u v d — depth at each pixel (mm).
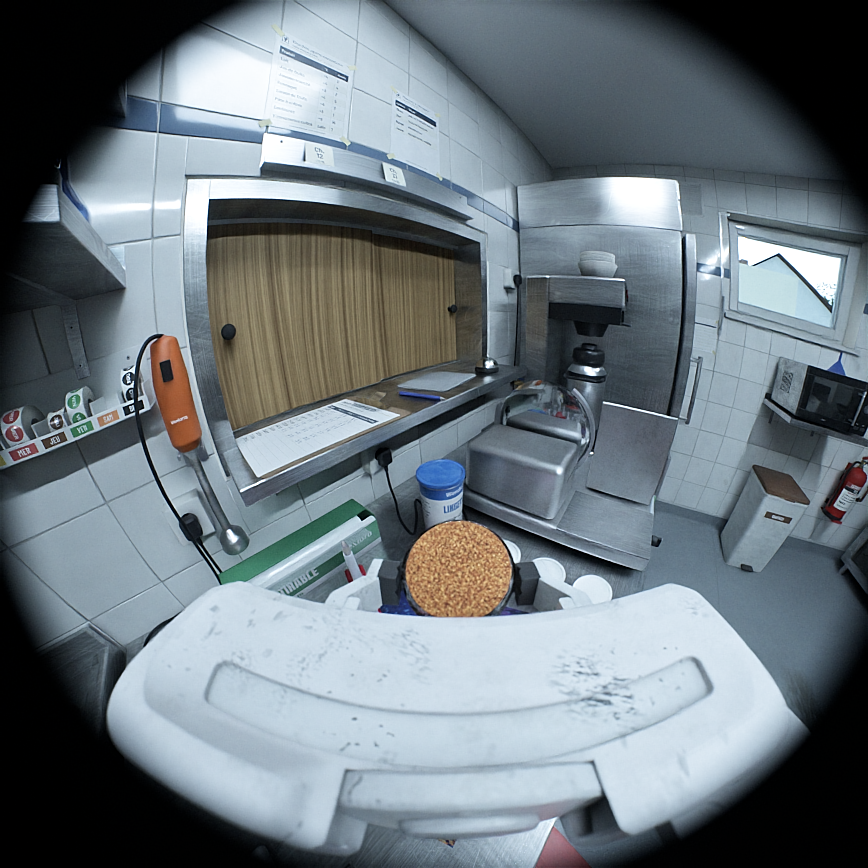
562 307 846
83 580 145
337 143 368
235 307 431
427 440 898
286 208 399
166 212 190
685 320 769
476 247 902
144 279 207
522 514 585
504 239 1000
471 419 1091
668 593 72
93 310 150
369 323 731
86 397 150
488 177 809
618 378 1034
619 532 489
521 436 636
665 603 68
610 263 725
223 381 452
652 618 63
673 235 661
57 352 116
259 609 66
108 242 135
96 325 160
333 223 548
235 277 408
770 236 636
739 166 519
